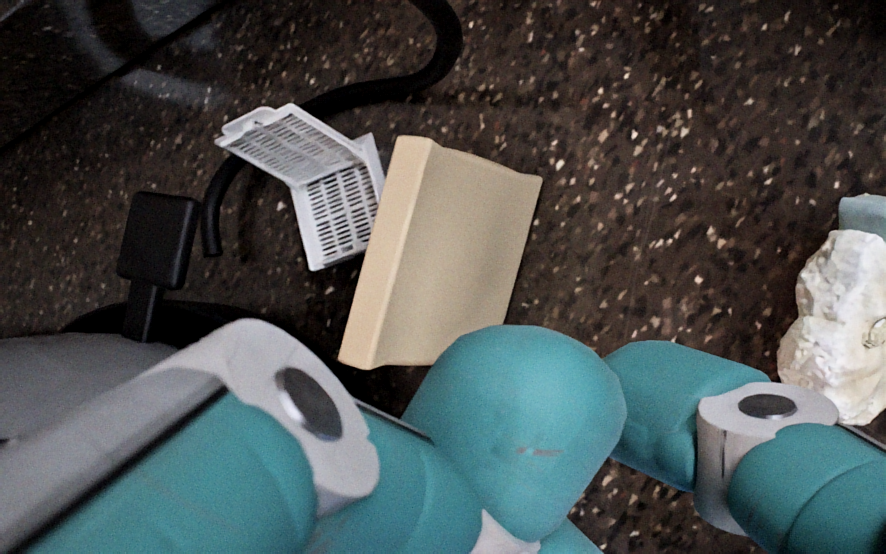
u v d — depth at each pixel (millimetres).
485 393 81
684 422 103
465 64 238
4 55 286
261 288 269
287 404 60
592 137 217
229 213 280
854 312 152
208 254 268
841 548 76
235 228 278
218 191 270
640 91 211
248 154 269
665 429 104
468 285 205
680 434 103
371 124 253
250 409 55
